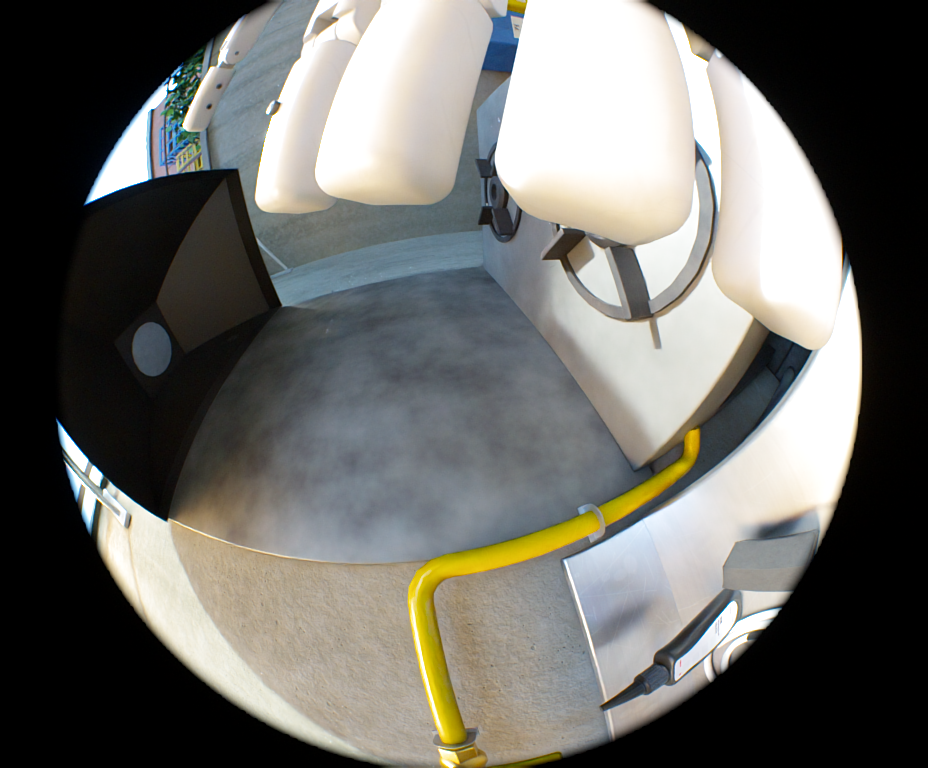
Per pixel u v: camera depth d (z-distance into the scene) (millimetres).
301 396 336
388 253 1074
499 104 281
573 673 67
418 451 259
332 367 387
